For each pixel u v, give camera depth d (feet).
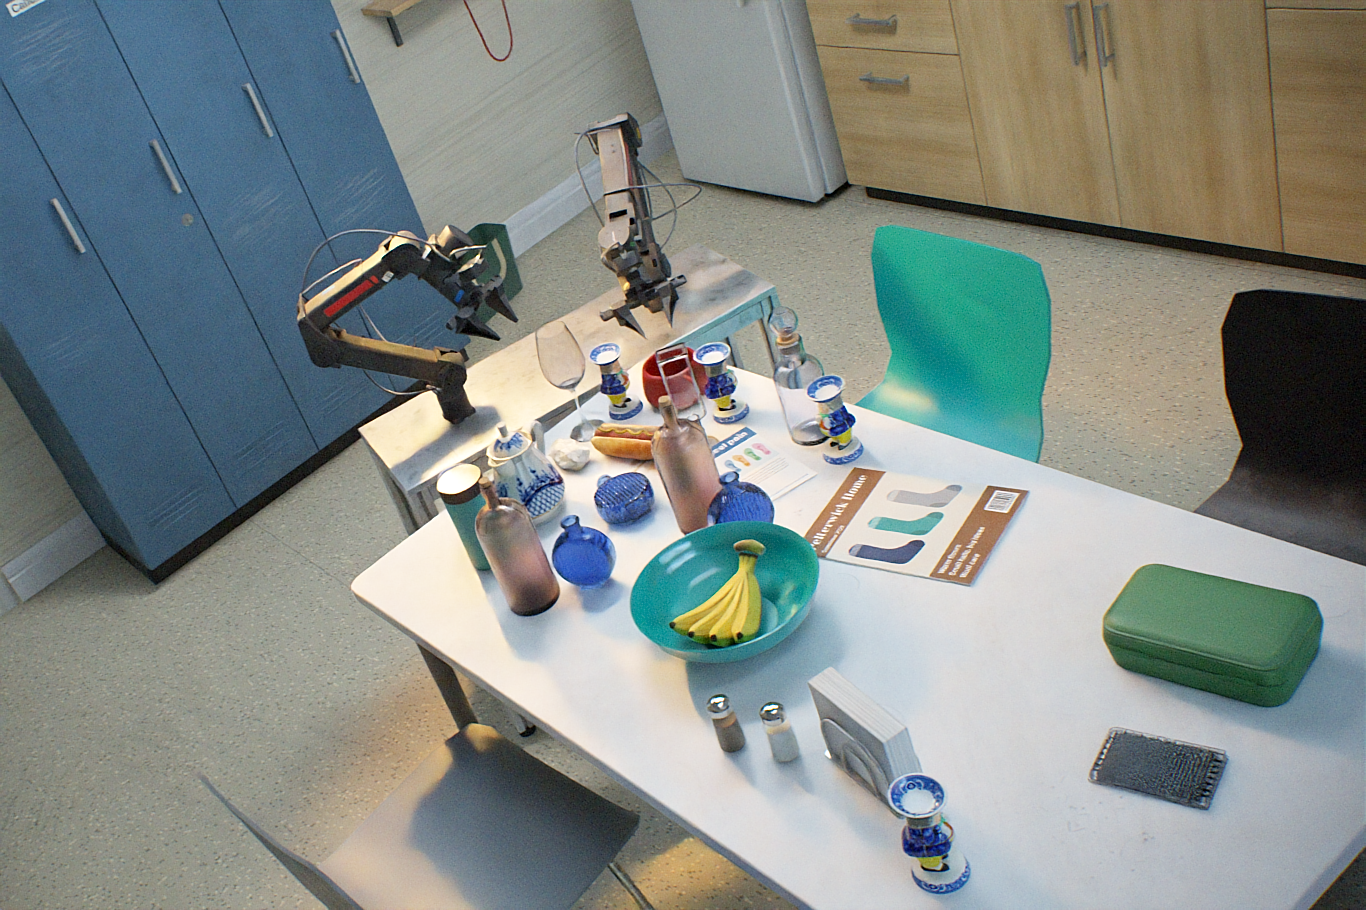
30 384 13.356
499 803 8.407
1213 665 6.048
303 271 14.159
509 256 16.297
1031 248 13.652
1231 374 8.084
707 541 7.687
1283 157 11.423
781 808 6.456
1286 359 7.843
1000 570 7.119
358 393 14.843
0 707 13.689
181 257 13.447
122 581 14.674
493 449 8.555
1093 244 13.359
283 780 11.513
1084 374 11.982
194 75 13.079
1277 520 8.089
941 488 7.697
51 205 12.687
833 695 6.280
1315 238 11.606
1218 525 6.879
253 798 11.474
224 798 7.480
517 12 16.479
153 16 12.751
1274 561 6.608
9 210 12.508
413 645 12.253
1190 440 10.979
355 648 12.498
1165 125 12.028
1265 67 11.129
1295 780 5.750
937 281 9.433
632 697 7.304
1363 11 10.393
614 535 8.372
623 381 9.145
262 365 14.180
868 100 14.371
